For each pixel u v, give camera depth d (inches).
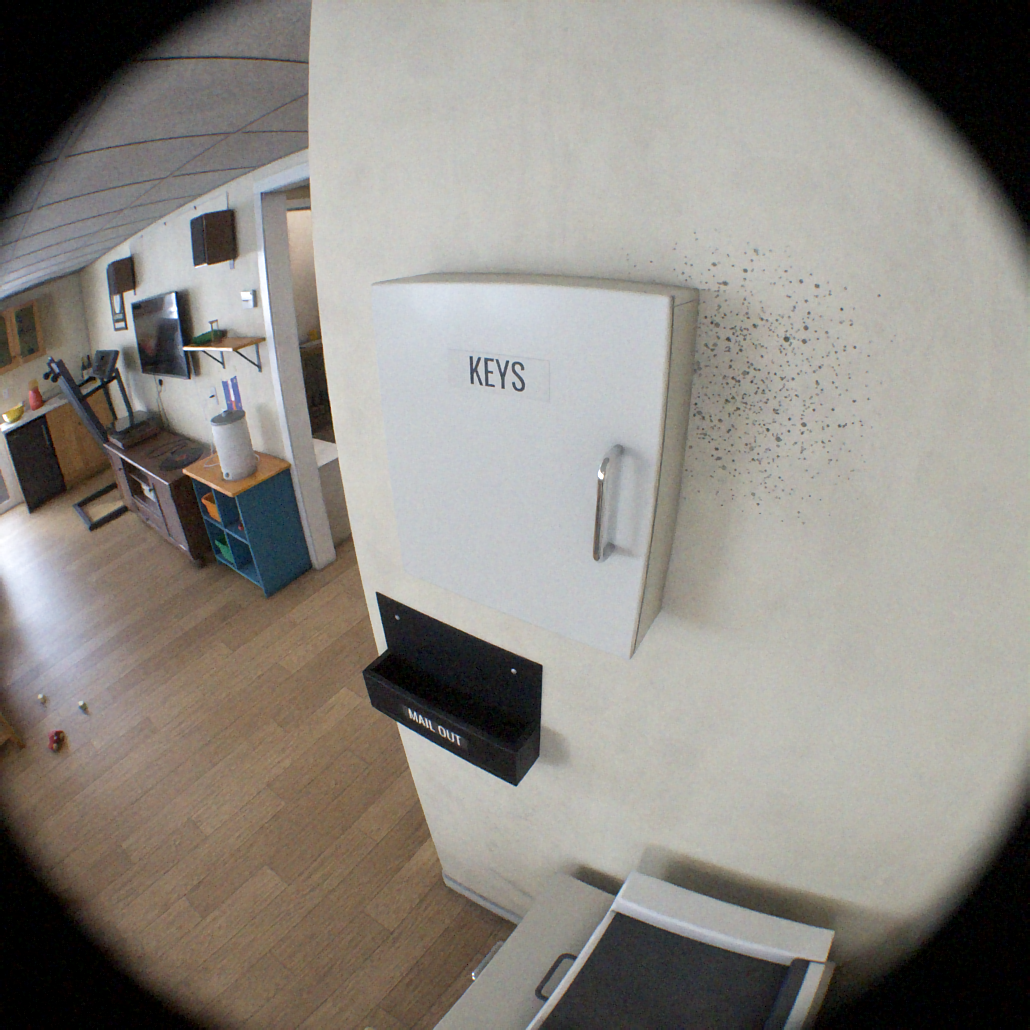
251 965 40.84
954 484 11.57
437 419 17.49
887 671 15.14
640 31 10.34
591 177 13.86
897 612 14.20
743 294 13.23
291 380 94.55
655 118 11.84
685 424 15.72
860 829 18.38
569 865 34.64
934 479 11.95
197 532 110.81
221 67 25.33
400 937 47.76
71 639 88.79
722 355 14.45
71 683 77.62
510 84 13.32
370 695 31.64
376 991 40.80
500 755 26.34
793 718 18.34
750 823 22.25
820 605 15.90
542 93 13.03
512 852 38.75
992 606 11.80
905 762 15.80
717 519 16.92
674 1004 18.48
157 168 49.83
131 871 47.99
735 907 22.14
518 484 16.84
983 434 10.41
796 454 14.42
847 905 20.87
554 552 17.27
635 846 28.60
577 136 13.34
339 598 105.74
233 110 37.22
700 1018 17.32
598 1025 17.94
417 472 19.15
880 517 13.51
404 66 14.57
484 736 26.58
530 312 13.89
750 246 12.42
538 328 13.99
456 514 18.99
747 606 17.61
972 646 12.68
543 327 13.90
